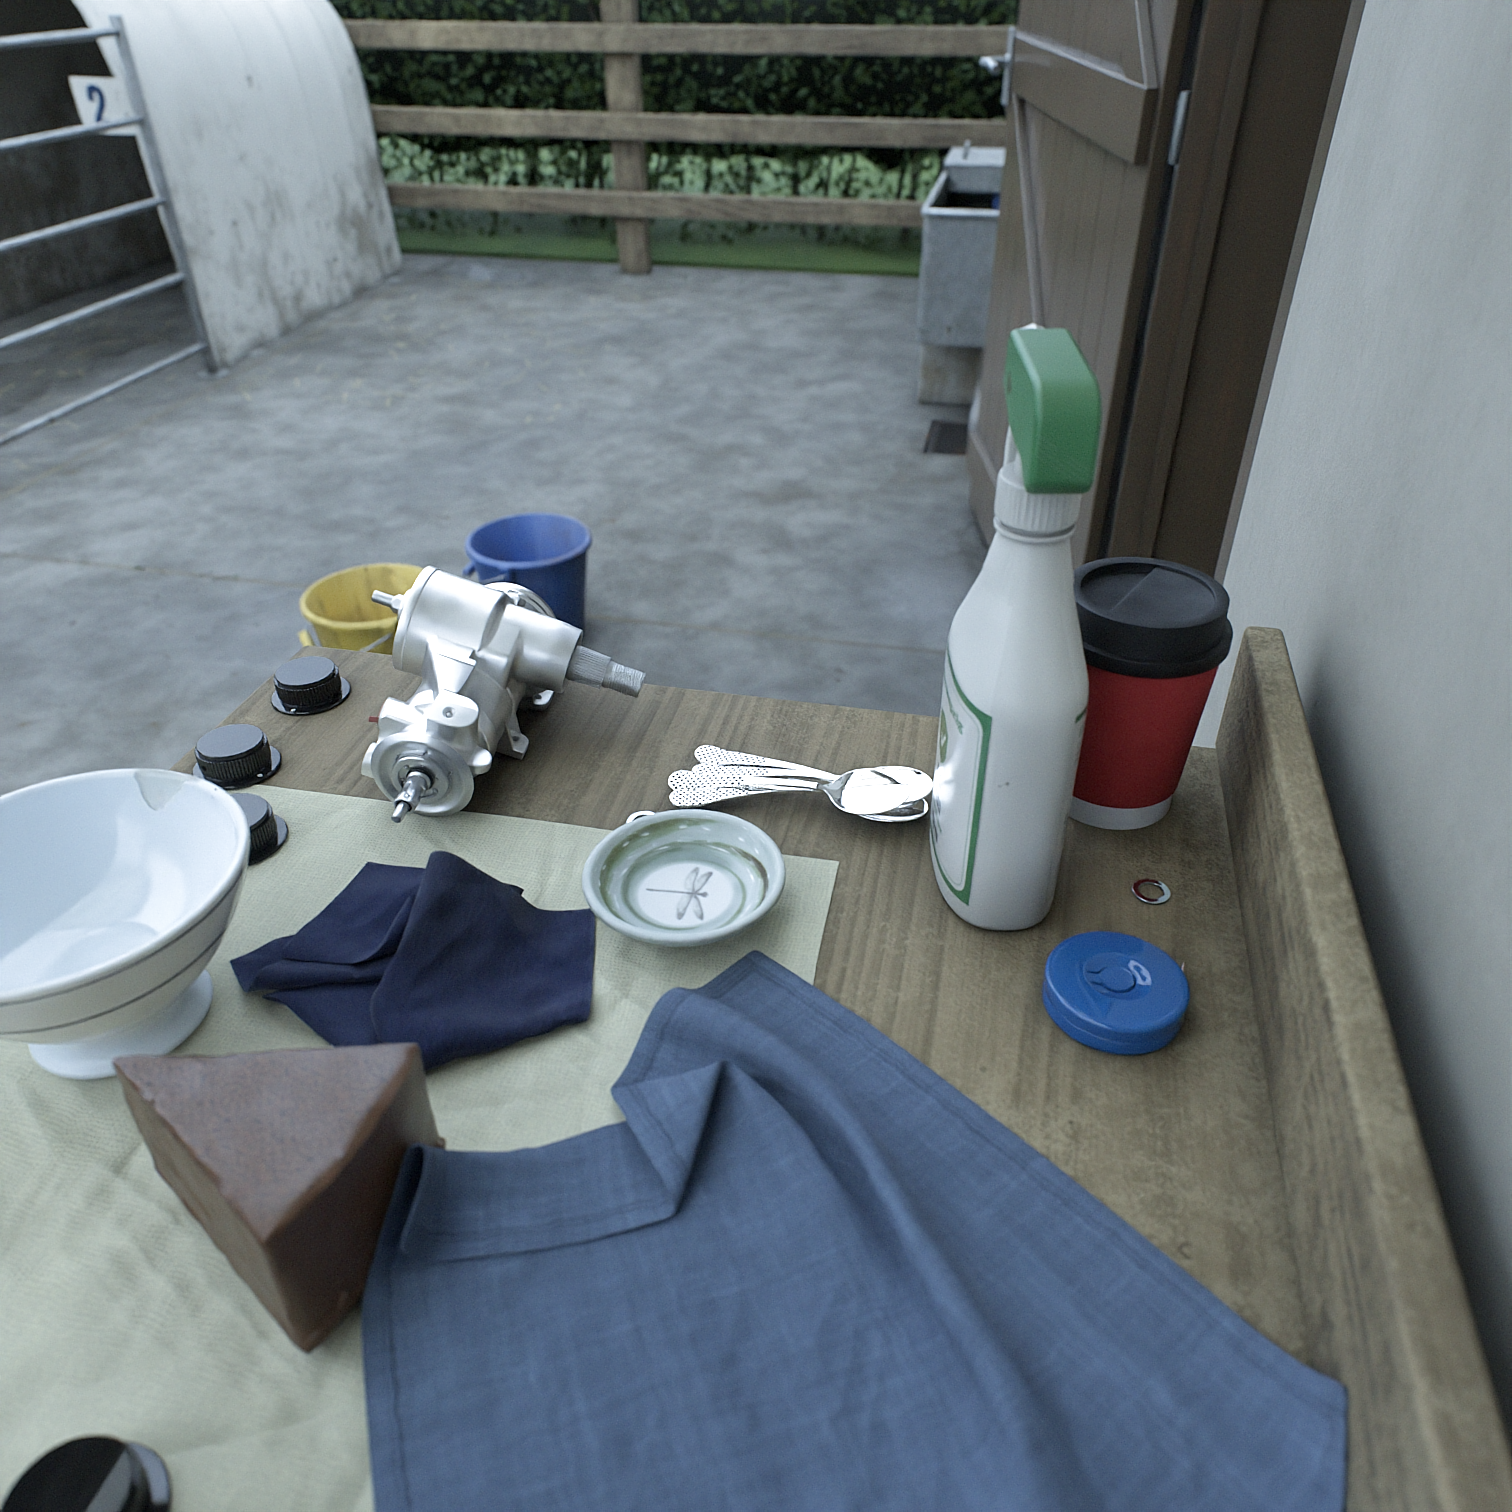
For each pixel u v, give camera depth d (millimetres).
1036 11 2406
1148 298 1963
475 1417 383
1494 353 454
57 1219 445
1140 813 624
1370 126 682
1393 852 493
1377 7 703
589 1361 397
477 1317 410
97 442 3613
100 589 2815
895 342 4421
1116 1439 377
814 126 4788
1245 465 924
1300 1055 447
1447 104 550
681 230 5698
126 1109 485
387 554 2963
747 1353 399
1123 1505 362
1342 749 581
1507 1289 355
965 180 3835
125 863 540
